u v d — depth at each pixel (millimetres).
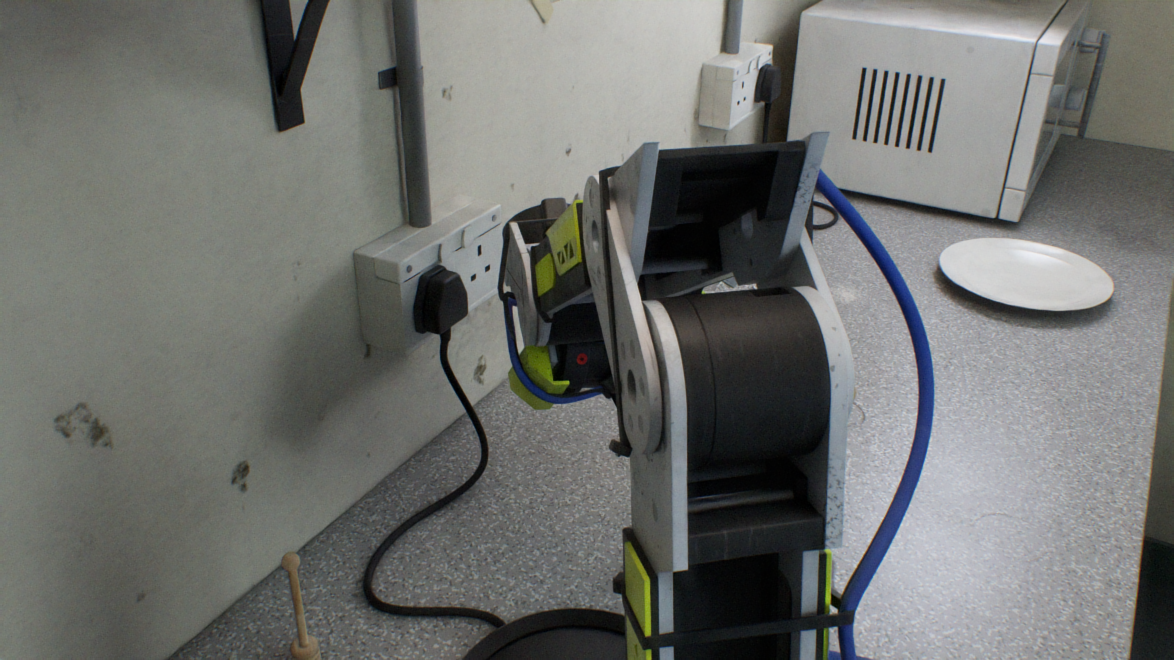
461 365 1002
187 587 743
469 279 889
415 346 842
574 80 1059
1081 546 860
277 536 818
